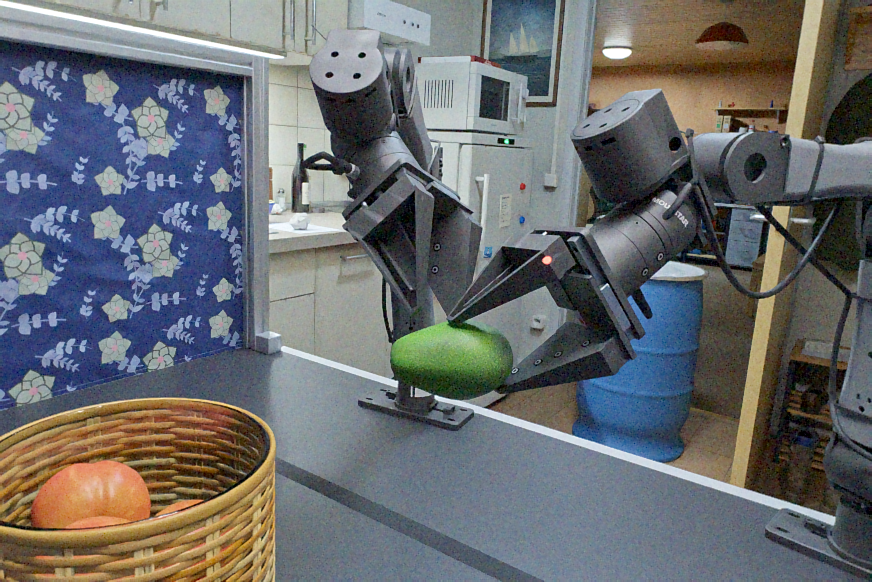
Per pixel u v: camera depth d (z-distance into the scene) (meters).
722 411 3.095
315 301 1.934
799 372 2.765
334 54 0.522
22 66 0.942
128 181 1.100
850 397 0.683
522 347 3.526
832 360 0.691
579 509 0.798
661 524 0.775
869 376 0.662
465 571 0.668
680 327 2.409
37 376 1.029
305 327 1.915
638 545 0.730
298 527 0.730
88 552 0.374
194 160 1.198
